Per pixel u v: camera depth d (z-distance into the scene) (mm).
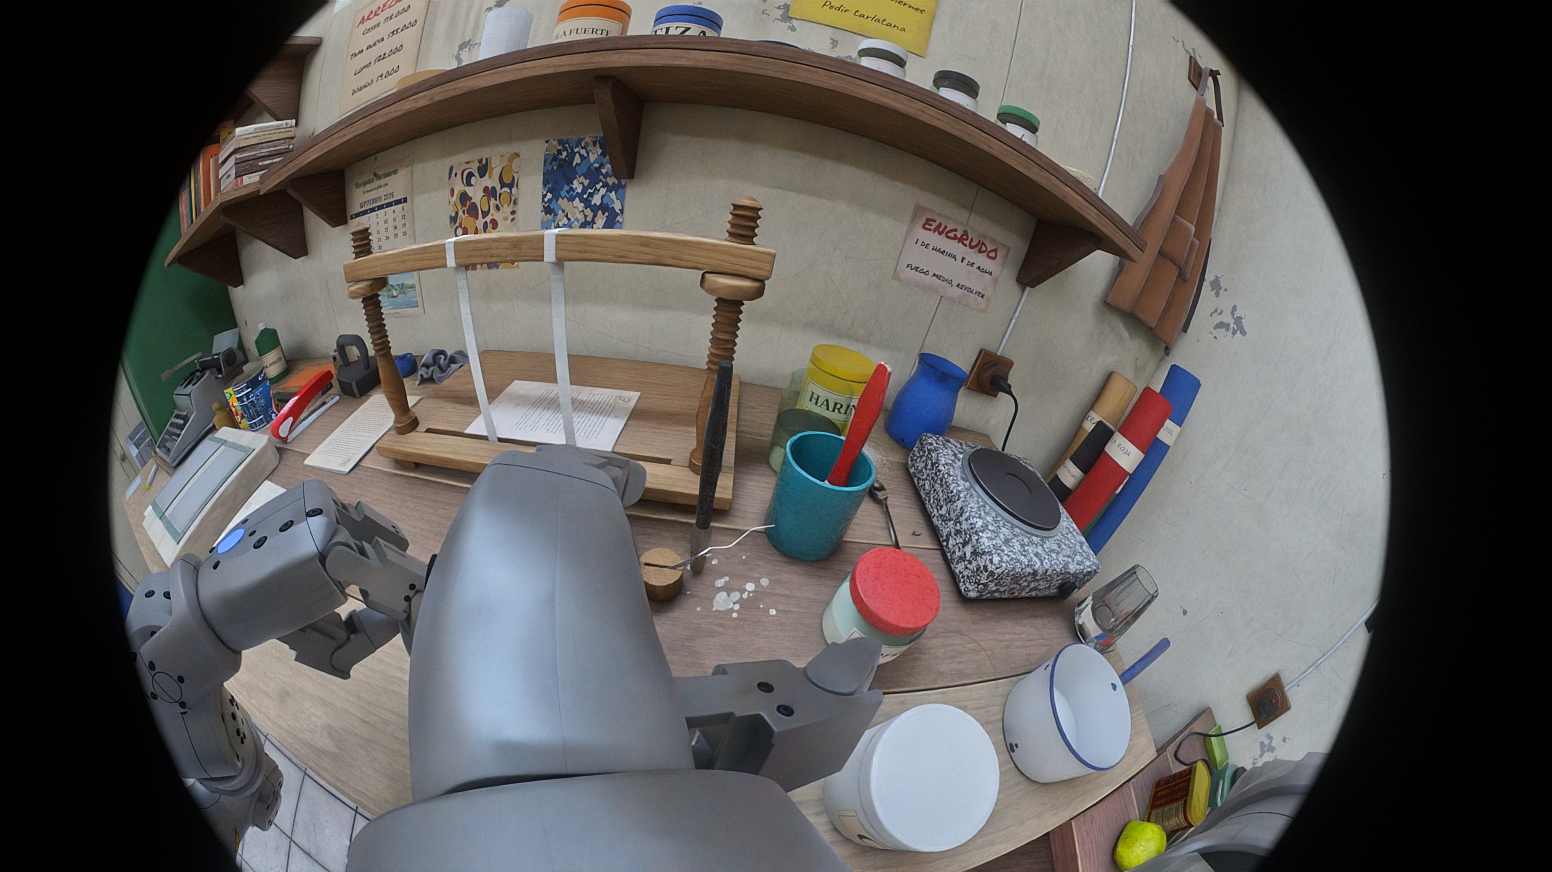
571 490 65
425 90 157
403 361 476
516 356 516
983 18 177
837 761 73
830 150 387
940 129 245
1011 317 537
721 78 239
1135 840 123
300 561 67
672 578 292
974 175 352
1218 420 372
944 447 454
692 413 463
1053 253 388
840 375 493
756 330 589
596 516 61
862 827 152
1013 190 333
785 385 658
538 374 481
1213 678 285
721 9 227
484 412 337
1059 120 270
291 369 457
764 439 526
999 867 271
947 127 239
